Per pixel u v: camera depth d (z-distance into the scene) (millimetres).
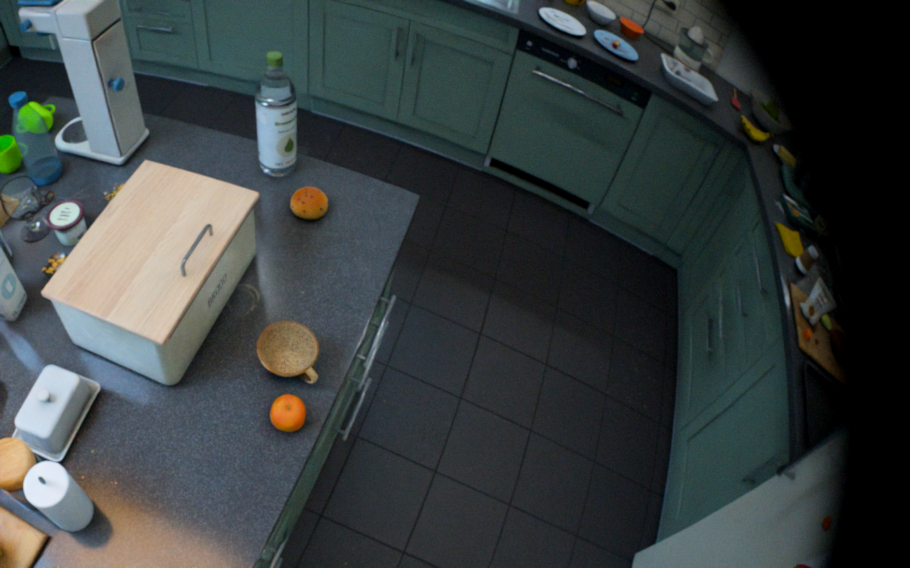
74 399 1072
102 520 1021
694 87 1418
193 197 1098
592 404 1943
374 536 1846
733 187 1511
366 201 1281
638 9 1636
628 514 1738
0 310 1197
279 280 1204
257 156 1375
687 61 1527
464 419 1984
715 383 1481
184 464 1052
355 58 2294
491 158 2451
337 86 2486
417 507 1870
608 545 1705
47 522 1028
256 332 1155
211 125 2780
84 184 1392
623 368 1990
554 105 1916
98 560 990
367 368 1333
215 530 995
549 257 2255
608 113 1771
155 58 2838
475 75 2036
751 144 1355
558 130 2004
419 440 1970
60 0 1070
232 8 2352
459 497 1865
